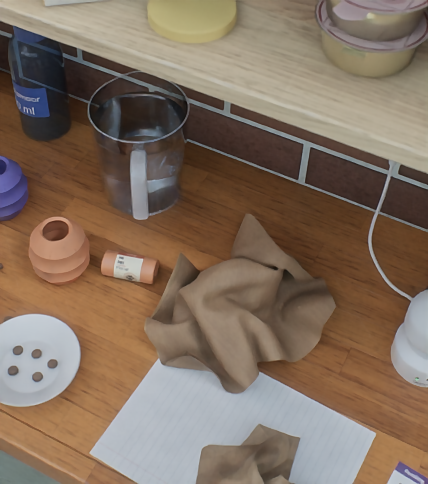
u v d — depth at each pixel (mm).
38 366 846
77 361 833
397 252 978
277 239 986
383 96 647
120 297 919
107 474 775
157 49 681
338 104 639
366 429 816
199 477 770
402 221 1013
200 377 851
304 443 803
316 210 1021
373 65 650
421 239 993
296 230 997
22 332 866
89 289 926
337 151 979
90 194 1028
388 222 1011
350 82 658
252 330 843
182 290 850
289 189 1045
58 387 816
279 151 1027
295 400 836
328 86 654
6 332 861
